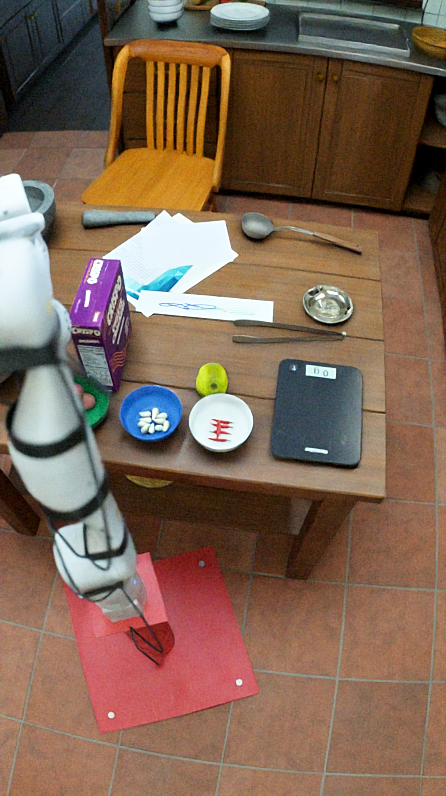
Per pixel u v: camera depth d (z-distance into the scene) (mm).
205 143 2357
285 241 1334
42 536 1777
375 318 1201
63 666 1548
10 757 1384
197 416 1055
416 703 1445
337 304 1221
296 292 1245
